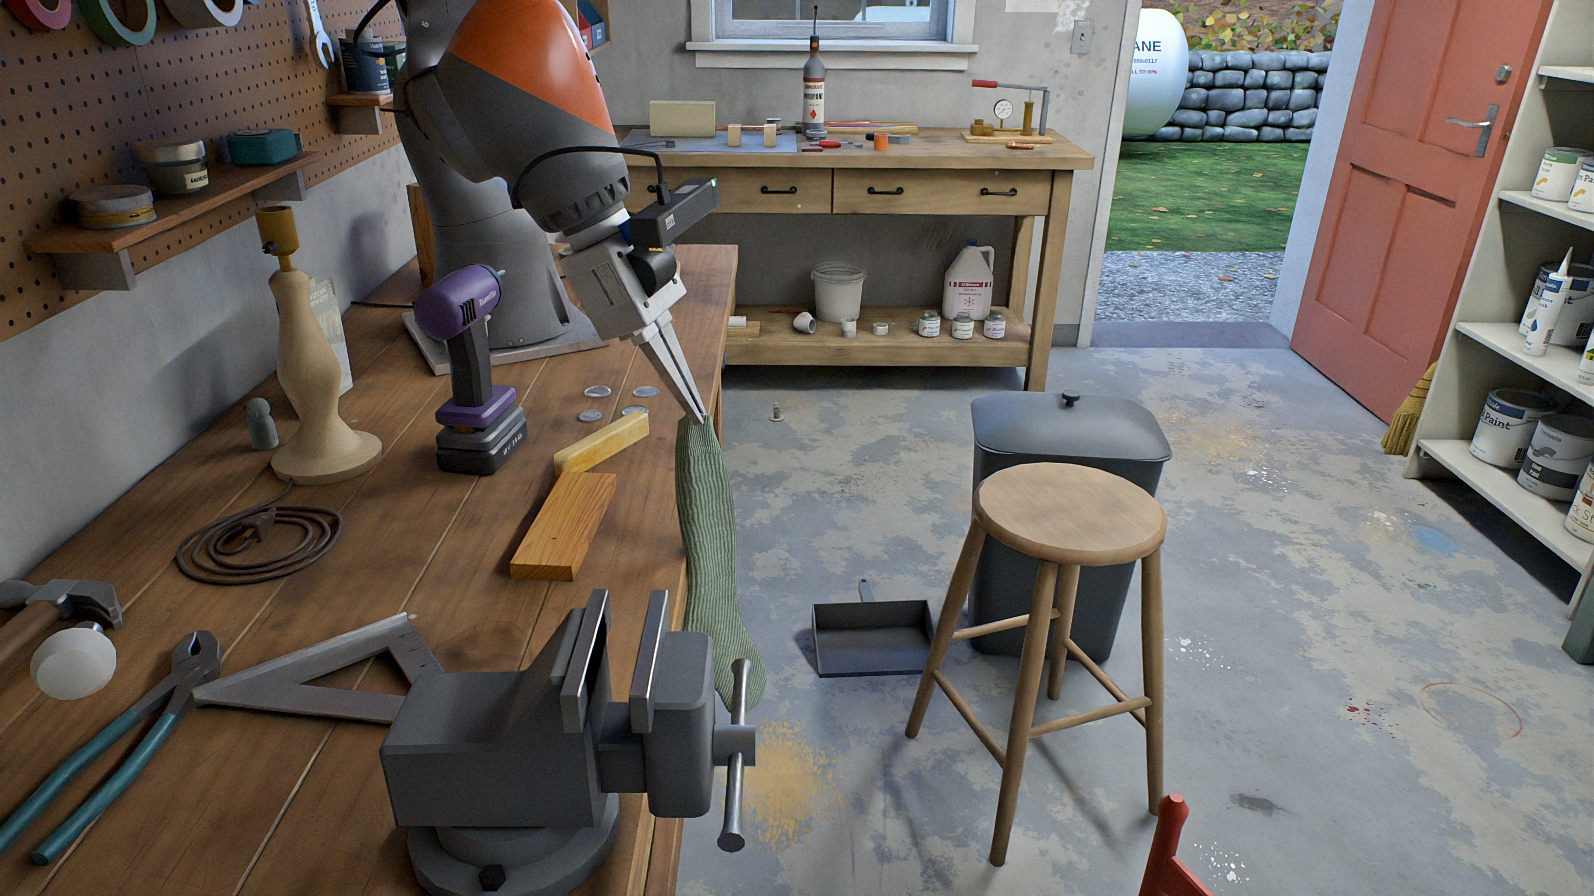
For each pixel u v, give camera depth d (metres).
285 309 1.143
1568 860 1.826
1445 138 3.218
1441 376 2.993
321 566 1.038
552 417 1.372
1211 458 3.266
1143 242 5.698
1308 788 1.979
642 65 3.685
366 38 1.657
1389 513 2.954
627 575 1.028
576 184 0.878
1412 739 2.104
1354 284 3.726
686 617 1.088
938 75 3.701
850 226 3.954
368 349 1.597
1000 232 3.965
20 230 0.992
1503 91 2.939
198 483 1.196
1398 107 3.466
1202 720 2.151
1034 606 1.654
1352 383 3.711
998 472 1.838
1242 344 4.204
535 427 1.343
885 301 4.092
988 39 3.646
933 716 2.156
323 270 1.696
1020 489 1.780
